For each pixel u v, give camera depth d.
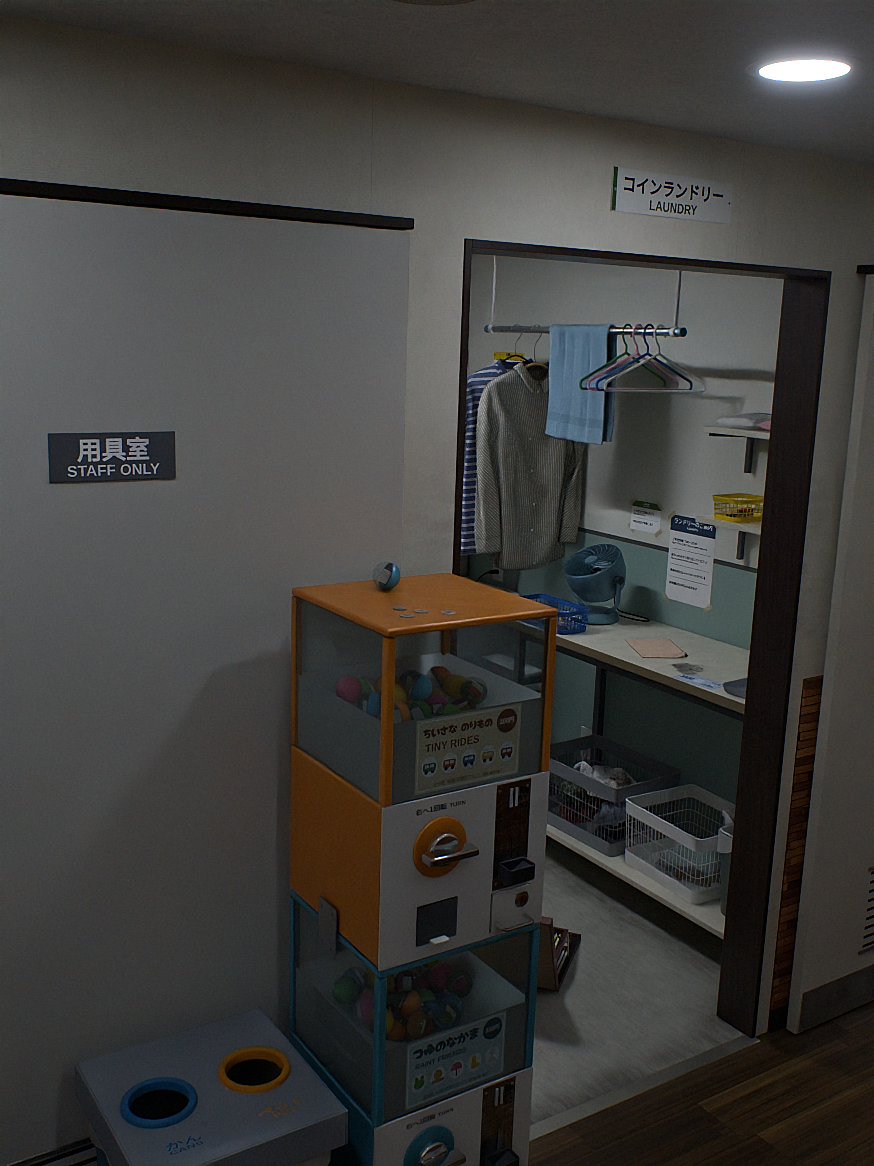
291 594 2.009
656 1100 2.827
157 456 1.827
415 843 1.776
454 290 2.140
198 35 1.727
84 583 1.806
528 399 4.122
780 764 2.931
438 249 2.105
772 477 2.865
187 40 1.759
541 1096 2.828
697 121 2.260
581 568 3.996
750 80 1.902
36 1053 1.914
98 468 1.780
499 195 2.154
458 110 2.073
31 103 1.686
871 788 3.075
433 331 2.133
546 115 2.177
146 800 1.934
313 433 1.973
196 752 1.968
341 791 1.844
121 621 1.851
